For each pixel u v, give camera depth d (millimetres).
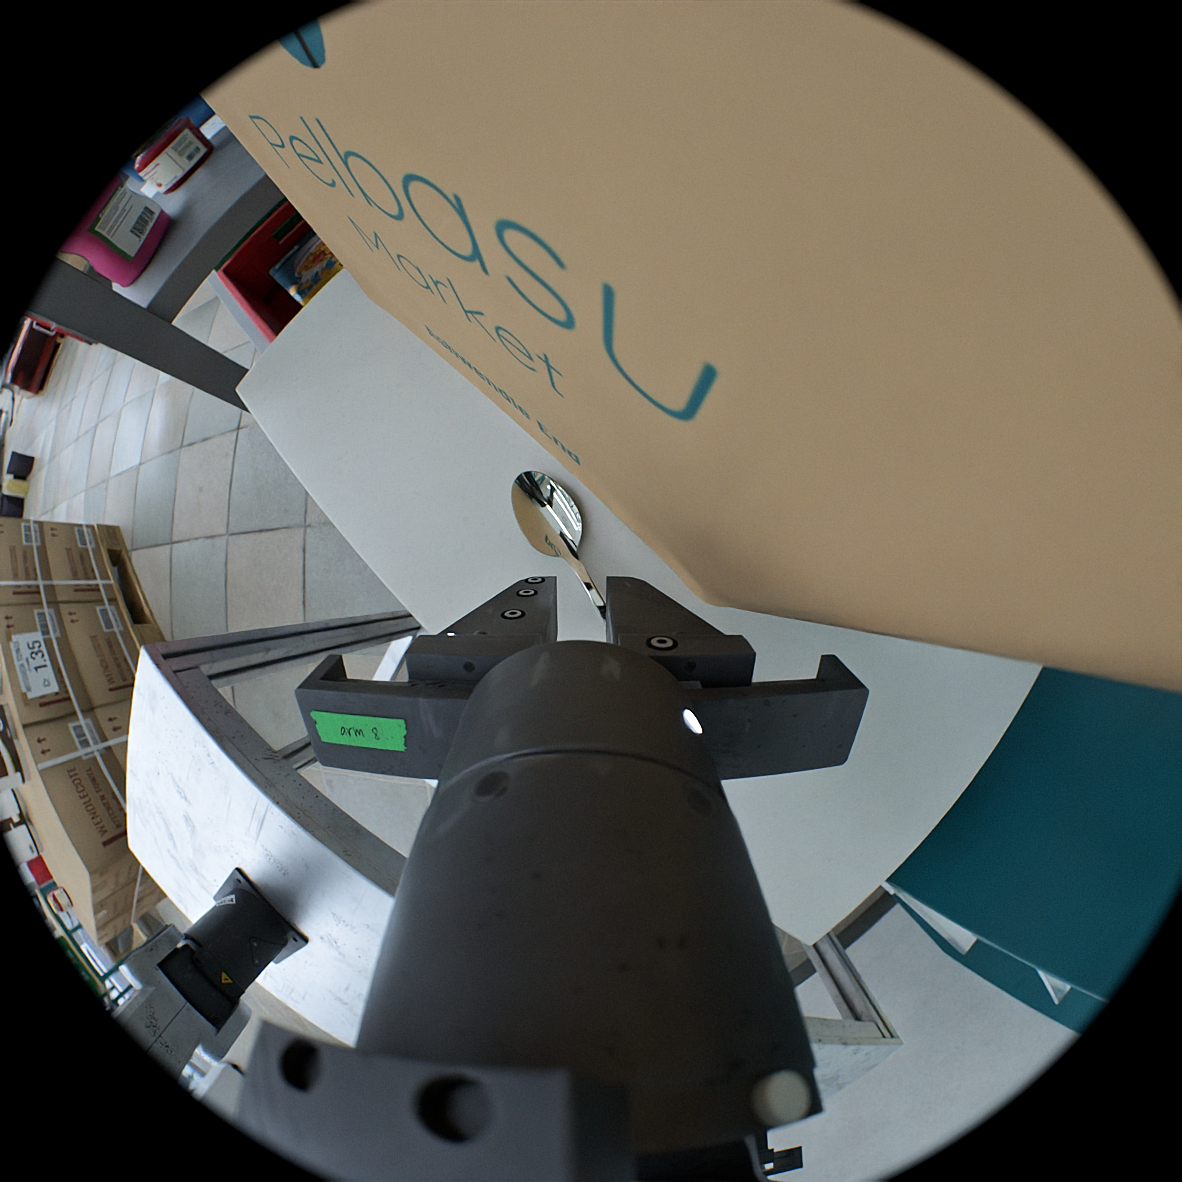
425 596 247
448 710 103
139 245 115
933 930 695
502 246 66
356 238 125
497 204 53
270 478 1038
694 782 64
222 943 178
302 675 1051
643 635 123
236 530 1041
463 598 247
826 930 254
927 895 275
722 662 114
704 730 108
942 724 250
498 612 154
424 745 106
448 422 244
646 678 89
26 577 469
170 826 250
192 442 1032
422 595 247
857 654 248
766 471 72
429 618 247
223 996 140
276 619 1047
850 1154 264
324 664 113
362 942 252
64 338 971
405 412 244
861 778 250
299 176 86
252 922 221
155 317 155
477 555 246
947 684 249
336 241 154
